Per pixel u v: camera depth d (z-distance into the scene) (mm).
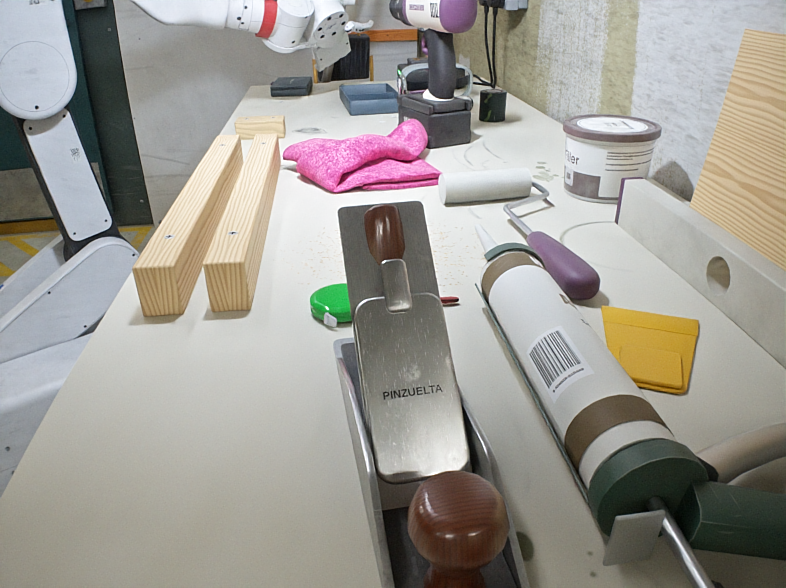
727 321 449
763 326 412
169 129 2641
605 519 263
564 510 294
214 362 416
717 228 484
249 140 996
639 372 384
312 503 302
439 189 700
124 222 2877
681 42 692
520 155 878
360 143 753
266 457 331
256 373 403
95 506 300
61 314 1219
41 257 1297
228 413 366
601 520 263
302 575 264
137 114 2597
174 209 568
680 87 707
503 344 428
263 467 325
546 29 1130
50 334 1218
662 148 762
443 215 664
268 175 680
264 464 327
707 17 633
